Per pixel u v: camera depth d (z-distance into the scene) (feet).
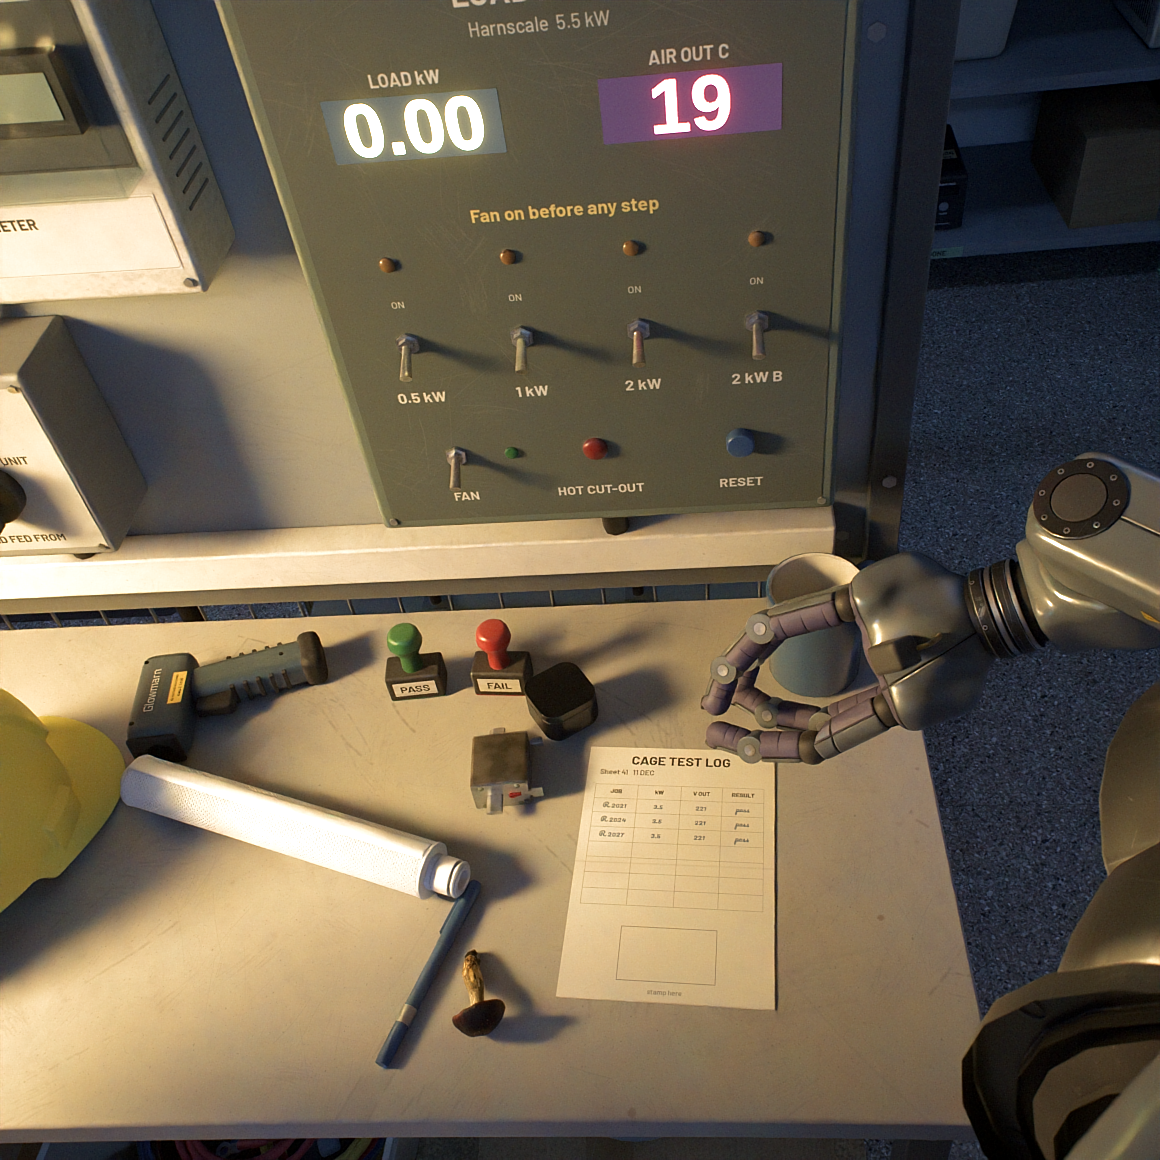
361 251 2.352
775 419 2.607
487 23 2.033
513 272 2.370
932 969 2.576
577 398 2.587
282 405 3.004
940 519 7.642
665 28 2.026
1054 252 9.761
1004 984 5.418
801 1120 2.384
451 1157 4.525
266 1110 2.510
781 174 2.203
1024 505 7.655
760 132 2.148
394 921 2.792
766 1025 2.524
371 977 2.697
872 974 2.581
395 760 3.133
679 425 2.629
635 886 2.786
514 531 3.197
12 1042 2.683
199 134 2.504
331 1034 2.612
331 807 3.046
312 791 3.089
